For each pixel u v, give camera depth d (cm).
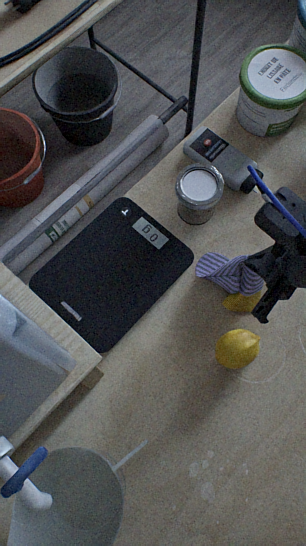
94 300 67.0
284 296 53.8
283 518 59.2
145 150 161.4
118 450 61.6
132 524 58.7
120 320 66.0
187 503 59.6
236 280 62.7
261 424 63.1
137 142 150.5
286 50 73.9
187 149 76.1
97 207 161.4
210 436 62.4
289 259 51.3
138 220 71.7
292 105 70.7
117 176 157.6
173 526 58.7
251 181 74.1
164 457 61.4
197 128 80.2
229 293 69.6
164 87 180.3
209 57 185.8
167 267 69.0
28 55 82.3
